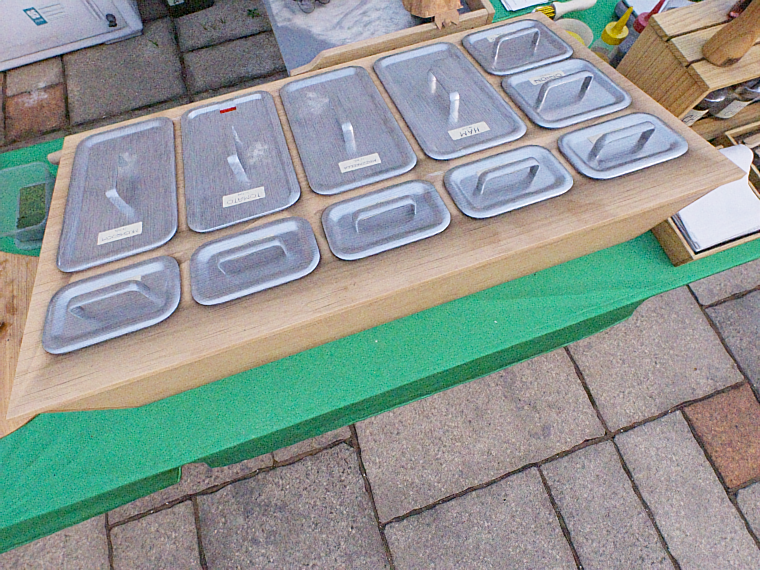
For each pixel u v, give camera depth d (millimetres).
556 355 1363
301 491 1230
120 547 1183
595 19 880
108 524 1207
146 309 456
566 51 659
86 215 552
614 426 1286
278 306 443
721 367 1346
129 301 465
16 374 425
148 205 552
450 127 587
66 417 607
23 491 574
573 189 499
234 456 1191
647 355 1361
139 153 619
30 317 465
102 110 1733
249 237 498
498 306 661
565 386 1328
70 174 606
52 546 1185
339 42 844
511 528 1192
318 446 1272
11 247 704
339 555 1172
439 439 1276
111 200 541
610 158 523
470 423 1292
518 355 1201
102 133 648
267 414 607
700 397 1315
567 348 1373
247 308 445
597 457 1255
